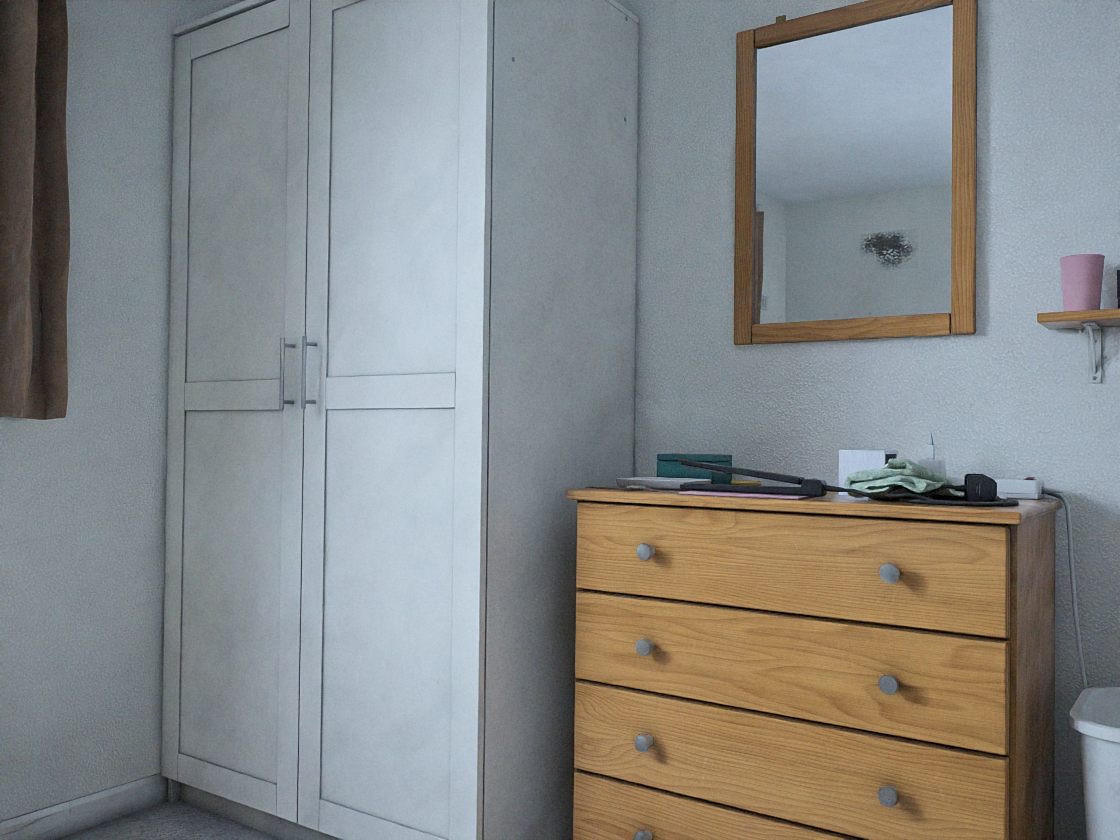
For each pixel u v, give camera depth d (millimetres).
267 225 2261
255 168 2290
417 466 1978
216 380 2358
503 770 1931
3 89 2058
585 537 1913
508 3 1942
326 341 2132
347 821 2065
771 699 1688
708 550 1762
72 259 2281
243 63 2324
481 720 1877
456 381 1916
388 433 2026
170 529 2444
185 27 2436
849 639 1612
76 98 2289
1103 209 1813
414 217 1996
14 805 2173
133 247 2408
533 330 2013
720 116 2263
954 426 1955
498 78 1916
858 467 1826
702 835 1757
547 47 2053
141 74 2425
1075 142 1841
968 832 1501
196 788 2436
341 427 2107
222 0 2620
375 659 2034
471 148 1906
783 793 1672
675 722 1793
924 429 1988
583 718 1908
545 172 2047
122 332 2384
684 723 1782
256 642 2254
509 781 1947
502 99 1926
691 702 1779
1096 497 1810
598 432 2220
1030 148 1886
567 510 2116
